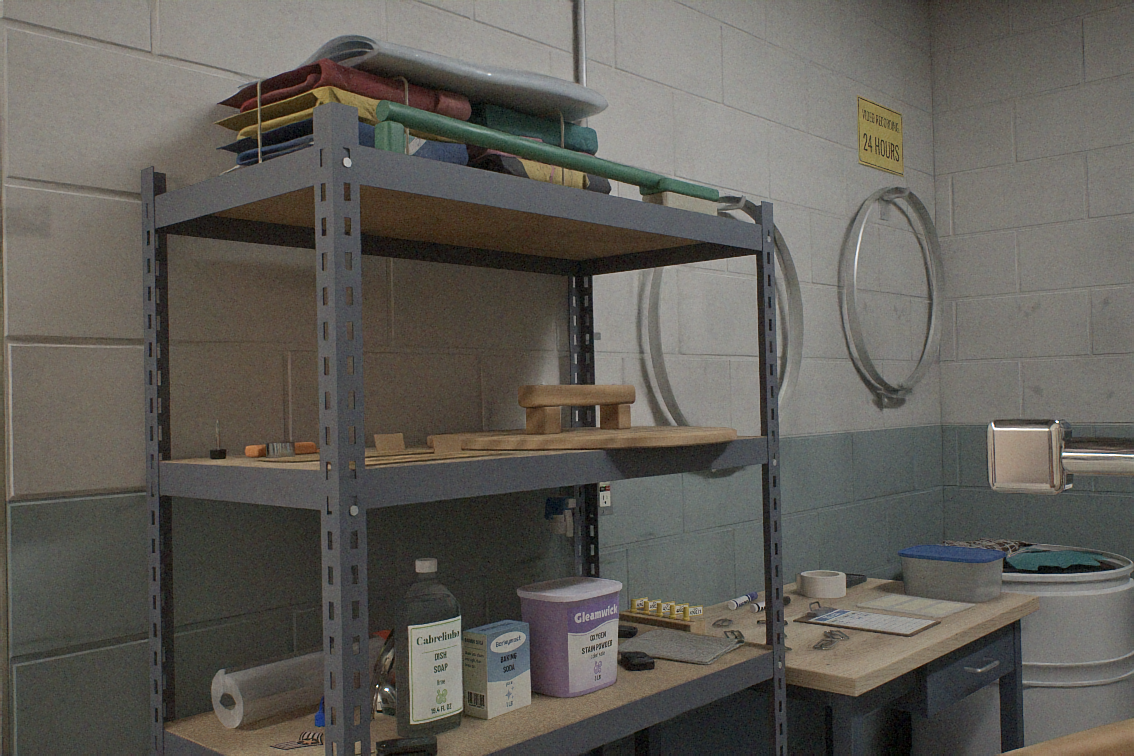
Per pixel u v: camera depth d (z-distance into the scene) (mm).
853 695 1761
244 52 1580
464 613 1873
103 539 1404
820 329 2849
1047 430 163
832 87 2937
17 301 1332
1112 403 3067
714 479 2459
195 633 1497
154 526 1413
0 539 1317
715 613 2305
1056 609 2599
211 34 1541
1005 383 3275
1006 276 3272
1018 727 2380
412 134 1400
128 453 1433
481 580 1906
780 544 1781
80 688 1377
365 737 1141
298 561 1625
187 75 1511
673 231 1584
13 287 1329
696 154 2441
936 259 3322
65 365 1374
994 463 168
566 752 1379
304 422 1640
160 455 1466
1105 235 3078
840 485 2907
